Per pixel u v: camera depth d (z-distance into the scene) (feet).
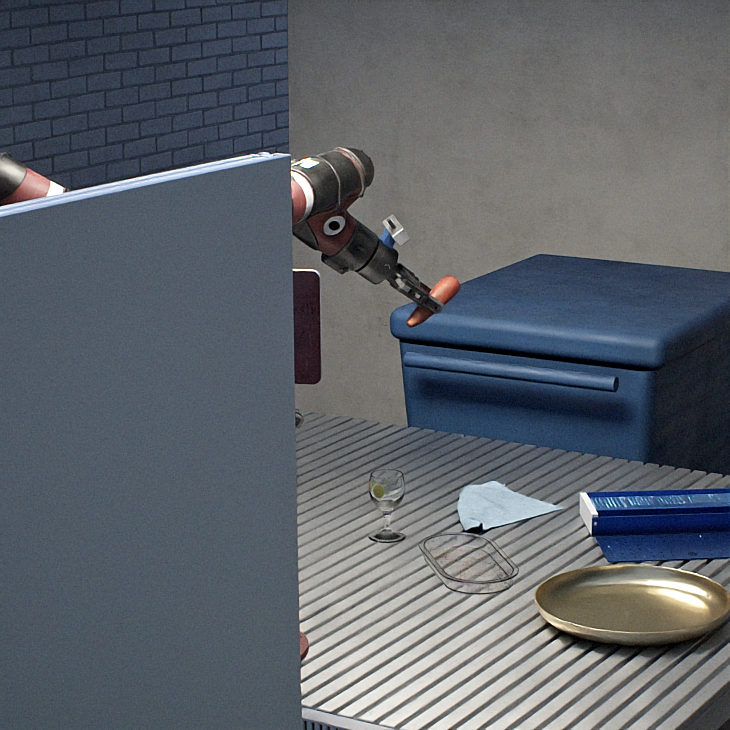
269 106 29.577
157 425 4.377
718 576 10.486
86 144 26.015
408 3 16.369
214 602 4.648
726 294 14.193
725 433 14.511
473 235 16.575
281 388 4.762
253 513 4.734
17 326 3.945
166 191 4.287
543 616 9.769
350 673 9.237
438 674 9.222
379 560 10.771
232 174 4.479
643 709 8.816
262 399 4.702
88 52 25.765
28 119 24.935
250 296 4.604
